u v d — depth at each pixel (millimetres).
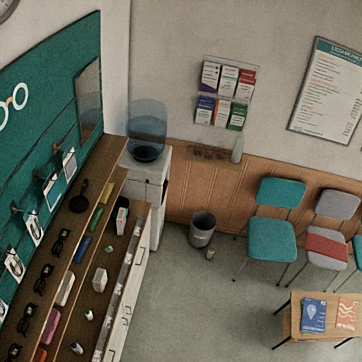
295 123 1927
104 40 1363
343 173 2125
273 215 2605
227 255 2686
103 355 1267
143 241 1979
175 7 1550
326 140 1952
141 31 1693
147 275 2470
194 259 2627
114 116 1840
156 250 2657
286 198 2307
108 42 1423
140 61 1842
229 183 2438
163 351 2009
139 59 1833
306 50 1562
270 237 2305
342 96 1695
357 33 1370
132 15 1624
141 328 2128
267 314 2284
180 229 2848
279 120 1946
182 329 2154
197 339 2102
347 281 2529
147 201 2170
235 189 2472
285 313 2135
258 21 1513
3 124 737
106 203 1591
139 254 1904
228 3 1475
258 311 2303
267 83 1781
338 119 1819
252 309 2314
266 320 2244
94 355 1241
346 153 1994
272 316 2271
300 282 2520
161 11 1582
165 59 1804
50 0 791
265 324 2217
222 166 2107
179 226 2872
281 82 1753
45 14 798
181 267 2558
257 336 2138
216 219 2783
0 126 724
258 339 2118
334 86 1665
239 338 2123
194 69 1818
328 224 2555
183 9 1552
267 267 2622
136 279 1989
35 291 944
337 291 2449
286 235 2331
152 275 2475
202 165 2360
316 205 2308
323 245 2277
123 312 1668
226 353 2026
